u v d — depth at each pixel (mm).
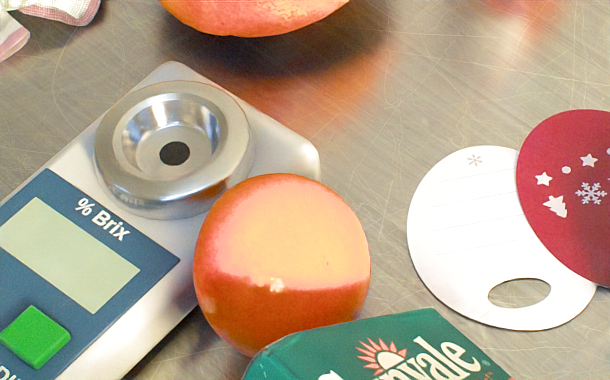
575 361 590
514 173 644
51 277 595
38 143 678
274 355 504
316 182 583
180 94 631
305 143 628
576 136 652
